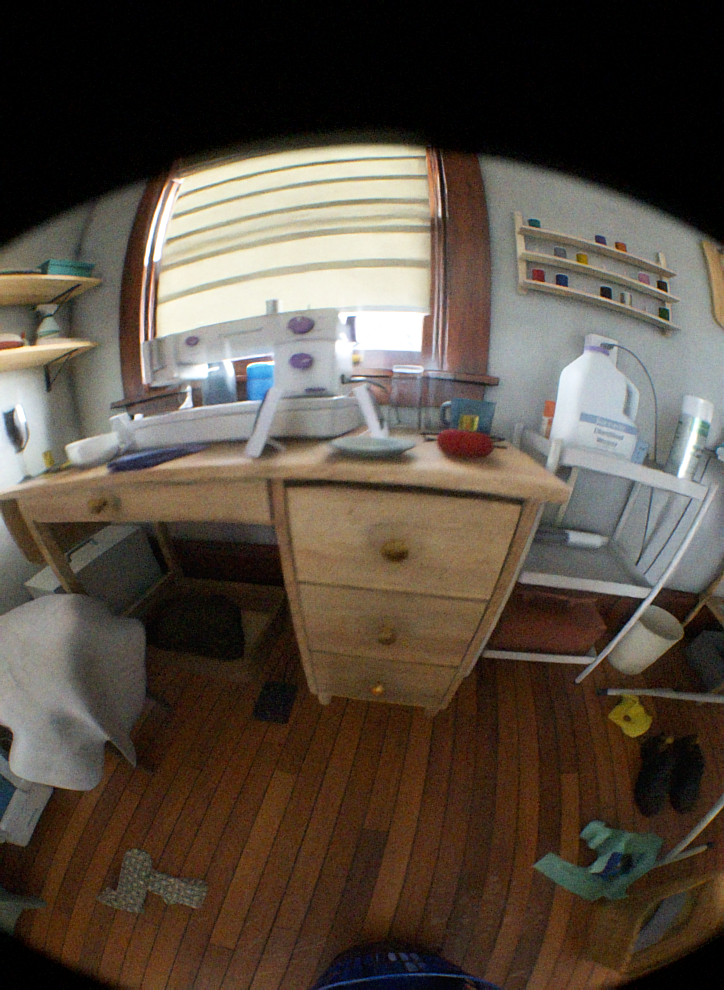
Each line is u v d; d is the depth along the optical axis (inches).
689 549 31.31
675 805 17.63
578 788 23.29
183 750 27.45
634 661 33.96
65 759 14.35
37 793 16.14
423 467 12.79
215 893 13.96
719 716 26.63
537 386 23.44
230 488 15.96
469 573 17.42
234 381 23.74
